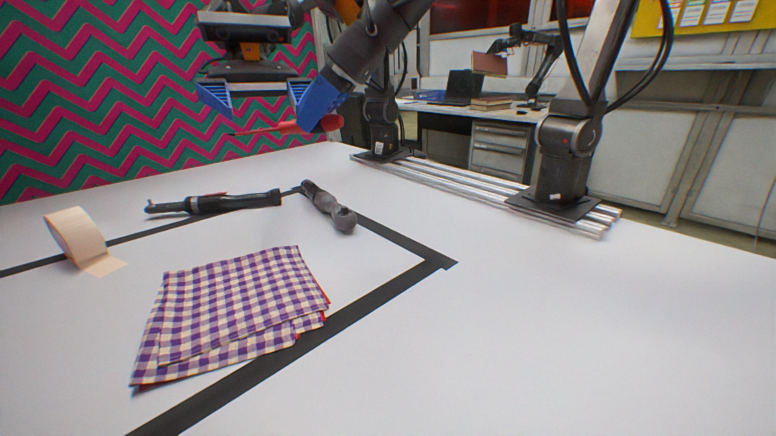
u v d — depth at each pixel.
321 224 0.580
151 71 0.814
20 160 0.712
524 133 1.926
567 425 0.249
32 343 0.343
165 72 0.834
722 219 1.938
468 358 0.308
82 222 0.464
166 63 0.829
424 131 3.463
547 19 2.257
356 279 0.427
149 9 0.775
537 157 2.066
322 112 0.344
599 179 2.364
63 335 0.352
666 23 0.414
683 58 1.812
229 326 0.340
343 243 0.515
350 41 0.296
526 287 0.401
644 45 1.938
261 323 0.344
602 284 0.402
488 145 2.098
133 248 0.522
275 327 0.343
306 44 1.055
